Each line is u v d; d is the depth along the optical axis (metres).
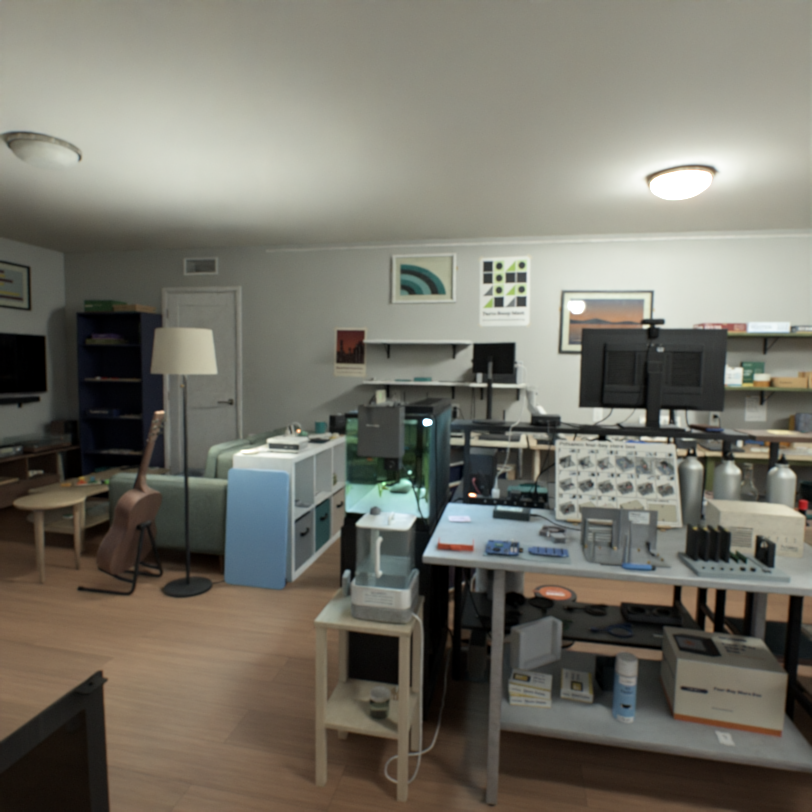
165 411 5.276
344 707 1.722
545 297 4.470
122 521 2.999
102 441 5.415
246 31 1.756
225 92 2.159
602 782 1.696
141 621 2.715
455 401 4.687
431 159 2.840
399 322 4.742
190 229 4.402
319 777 1.662
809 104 2.159
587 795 1.642
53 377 5.343
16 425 4.951
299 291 4.915
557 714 1.667
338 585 3.212
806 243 4.043
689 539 1.530
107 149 2.752
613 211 3.716
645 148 2.642
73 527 3.706
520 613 2.312
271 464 3.219
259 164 2.945
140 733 1.888
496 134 2.519
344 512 4.269
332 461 3.921
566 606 2.388
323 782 1.660
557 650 1.973
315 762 1.768
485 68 1.958
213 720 1.968
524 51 1.847
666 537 1.747
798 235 4.040
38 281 5.134
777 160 2.747
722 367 2.037
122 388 5.354
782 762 1.473
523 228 4.220
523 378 4.553
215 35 1.779
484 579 2.580
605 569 1.460
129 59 1.924
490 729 1.580
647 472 1.904
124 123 2.448
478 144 2.637
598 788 1.671
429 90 2.124
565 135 2.514
